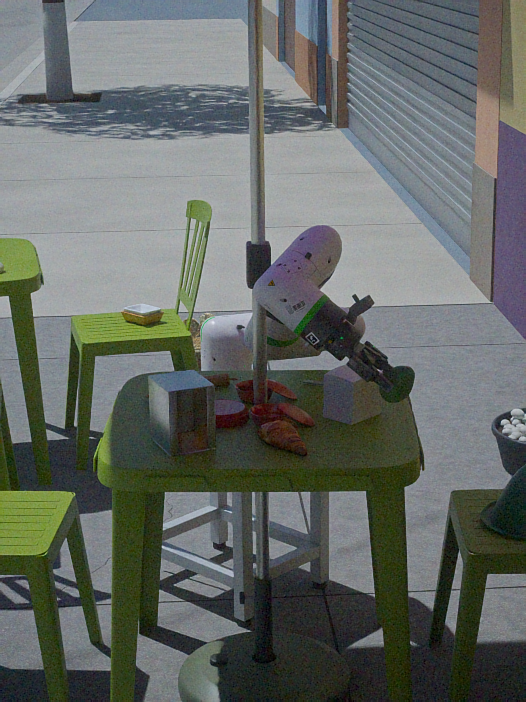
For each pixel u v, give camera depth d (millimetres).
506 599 3919
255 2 2992
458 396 5623
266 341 3214
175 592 3988
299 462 2971
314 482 2932
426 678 3512
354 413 3184
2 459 4170
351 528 4398
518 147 6392
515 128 6436
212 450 3043
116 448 3066
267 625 3396
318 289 2986
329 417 3231
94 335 4920
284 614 3851
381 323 6678
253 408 3209
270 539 4327
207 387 3003
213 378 3455
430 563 4148
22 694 3462
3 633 3766
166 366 6062
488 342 6349
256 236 3134
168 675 3542
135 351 4874
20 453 5070
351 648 3664
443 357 6136
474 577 3177
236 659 3441
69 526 3445
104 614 3864
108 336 4900
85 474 4866
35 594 3206
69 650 3672
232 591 3989
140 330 4968
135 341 4868
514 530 3251
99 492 4708
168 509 4562
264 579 3367
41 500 3491
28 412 4708
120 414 3278
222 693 3314
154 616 3783
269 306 2977
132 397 3401
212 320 3794
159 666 3587
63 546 4297
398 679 3085
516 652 3631
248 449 3046
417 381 5816
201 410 3095
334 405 3212
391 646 3067
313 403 3336
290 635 3569
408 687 3091
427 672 3540
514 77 6423
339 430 3154
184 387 2994
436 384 5775
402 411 3273
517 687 3463
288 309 2956
